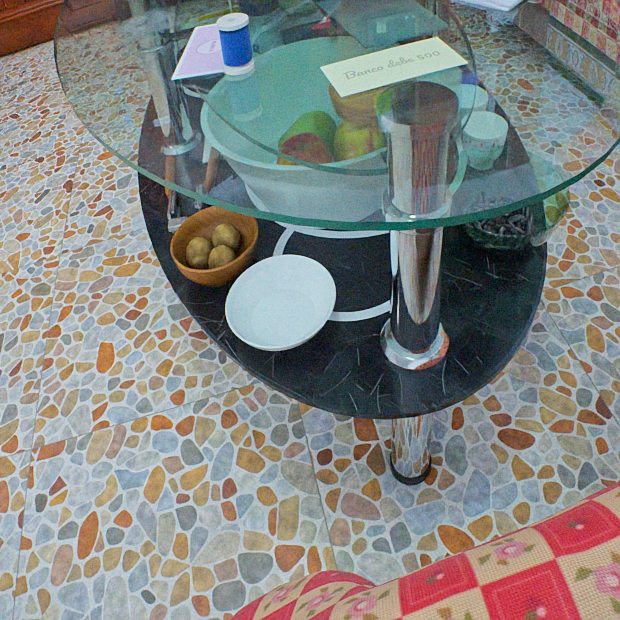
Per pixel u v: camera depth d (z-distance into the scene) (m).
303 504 0.669
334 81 0.410
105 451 0.753
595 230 0.918
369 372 0.536
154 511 0.685
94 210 1.151
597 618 0.173
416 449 0.624
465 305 0.576
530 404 0.716
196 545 0.650
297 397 0.530
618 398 0.701
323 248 0.663
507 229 0.620
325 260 0.649
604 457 0.650
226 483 0.700
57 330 0.925
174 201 0.718
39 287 1.008
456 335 0.552
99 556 0.652
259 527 0.656
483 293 0.584
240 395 0.789
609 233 0.909
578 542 0.197
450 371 0.524
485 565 0.205
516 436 0.689
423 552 0.611
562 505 0.620
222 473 0.711
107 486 0.716
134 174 1.223
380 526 0.638
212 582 0.618
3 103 1.644
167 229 0.729
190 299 0.635
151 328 0.899
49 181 1.264
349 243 0.663
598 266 0.862
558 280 0.854
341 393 0.525
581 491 0.627
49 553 0.660
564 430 0.683
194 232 0.674
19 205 1.214
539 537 0.209
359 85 0.401
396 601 0.209
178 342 0.871
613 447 0.657
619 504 0.207
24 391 0.843
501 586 0.193
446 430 0.710
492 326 0.553
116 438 0.765
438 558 0.604
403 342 0.524
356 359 0.549
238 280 0.602
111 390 0.824
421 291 0.479
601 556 0.189
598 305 0.809
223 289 0.639
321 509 0.662
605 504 0.211
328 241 0.670
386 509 0.651
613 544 0.191
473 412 0.721
